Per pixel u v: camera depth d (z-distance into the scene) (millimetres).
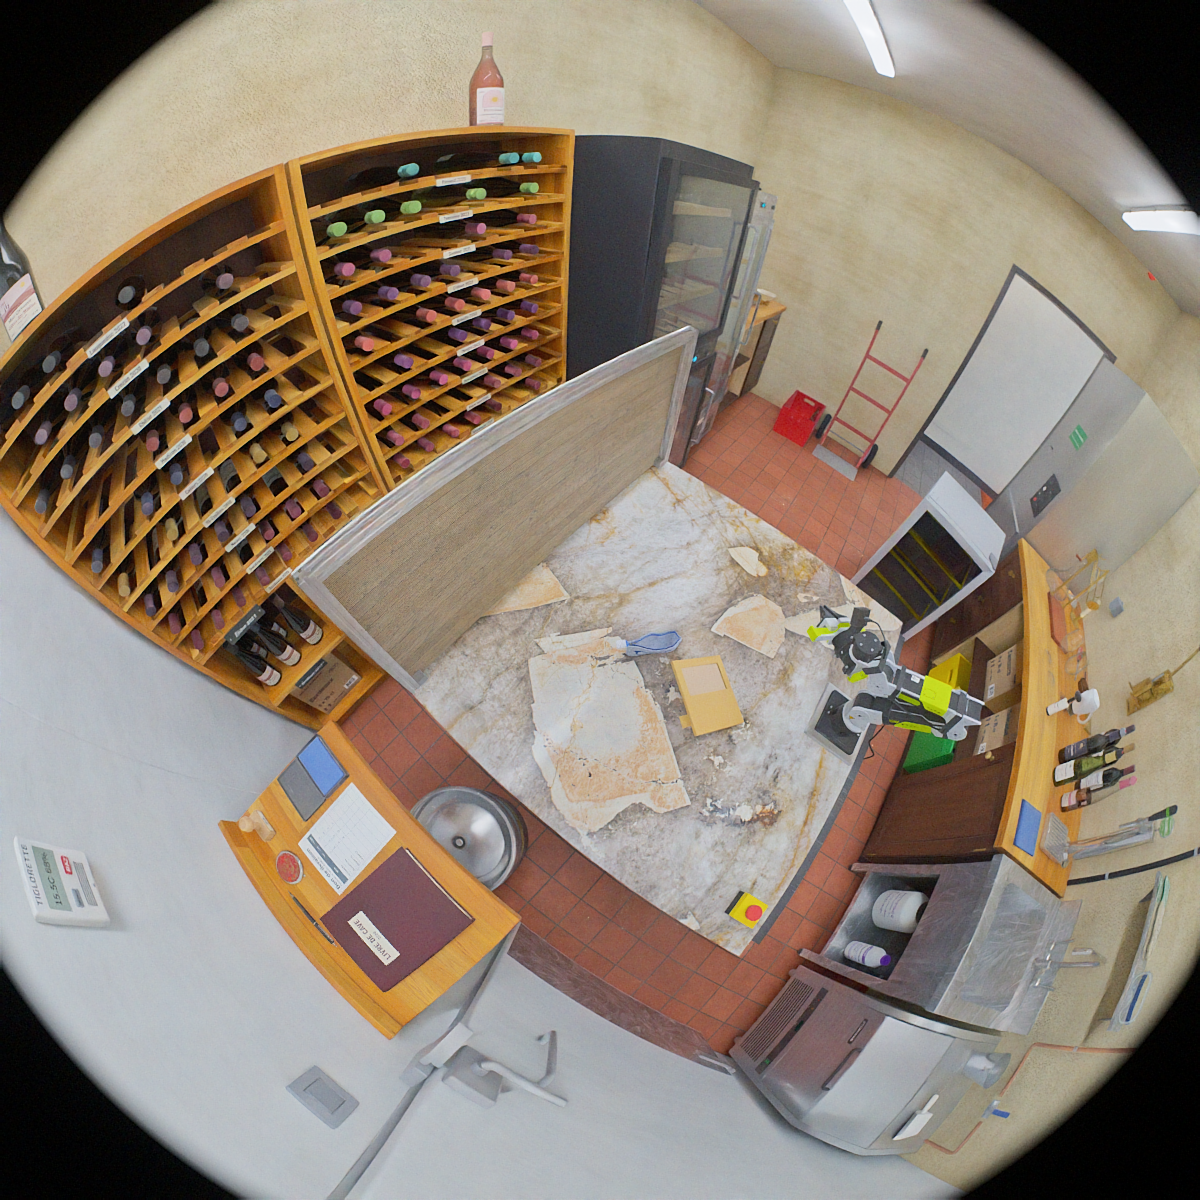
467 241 756
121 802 257
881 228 1511
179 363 475
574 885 1338
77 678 284
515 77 543
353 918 458
